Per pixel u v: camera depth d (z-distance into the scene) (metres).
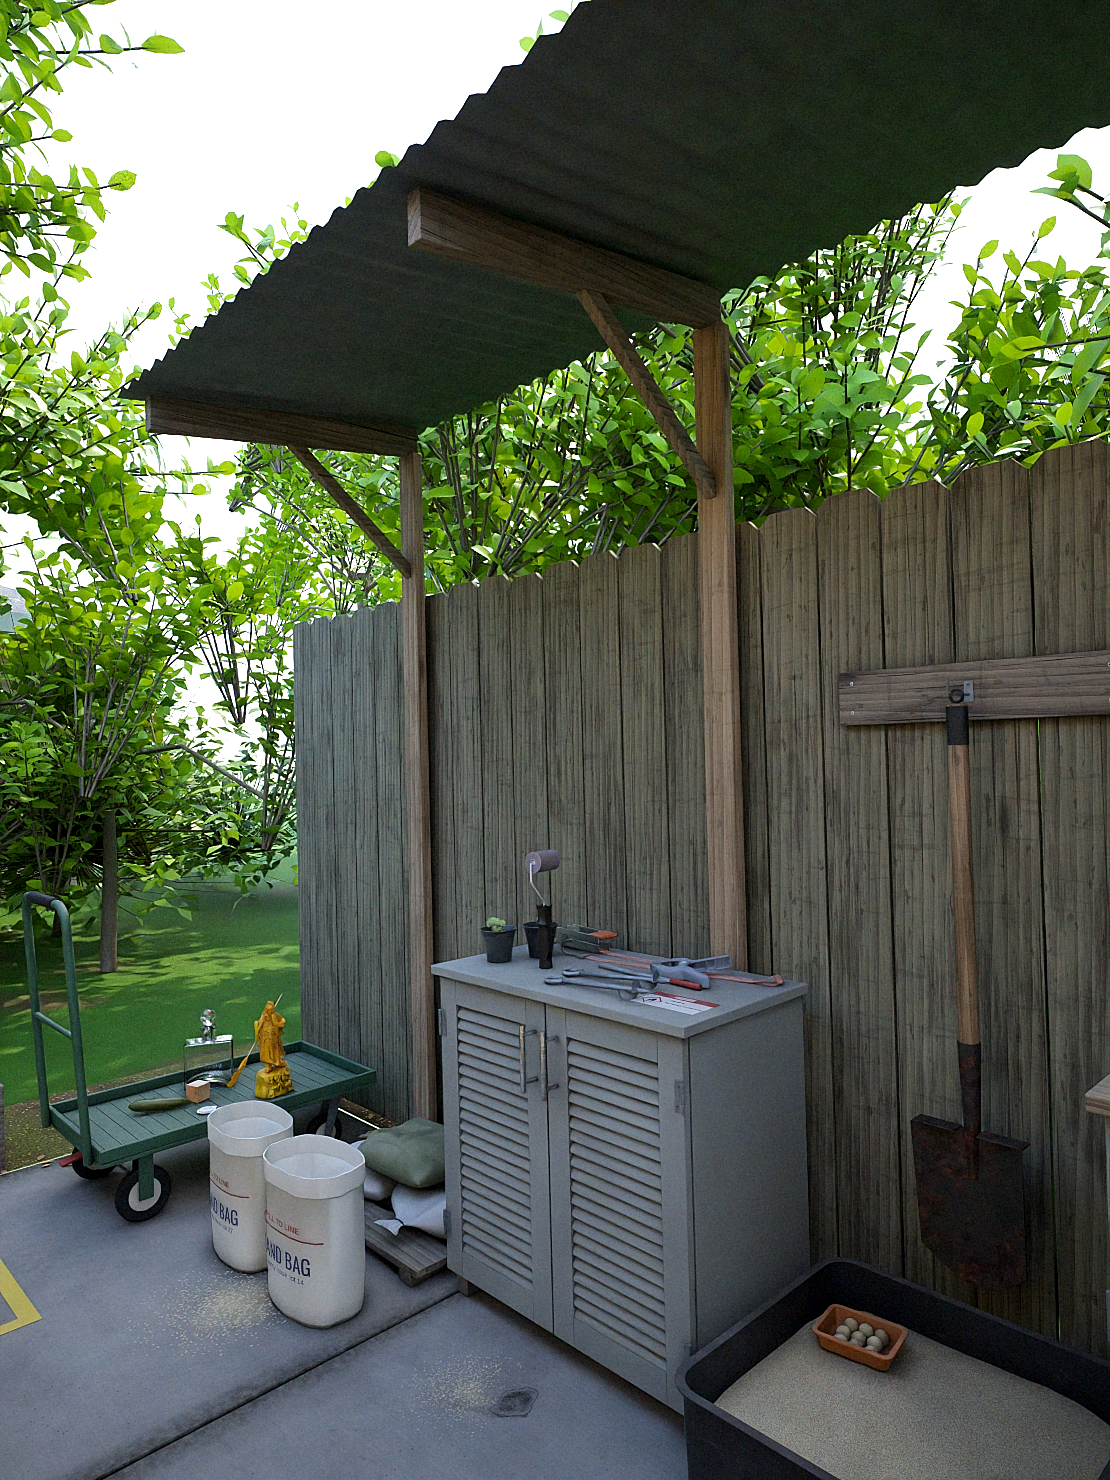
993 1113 1.761
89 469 5.969
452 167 1.564
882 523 1.912
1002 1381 1.637
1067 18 1.350
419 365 2.466
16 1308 2.214
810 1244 2.045
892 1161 1.907
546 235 1.781
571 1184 1.927
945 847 1.824
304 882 3.641
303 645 3.632
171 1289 2.279
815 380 5.087
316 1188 2.099
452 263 1.923
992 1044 1.762
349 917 3.404
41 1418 1.841
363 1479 1.664
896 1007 1.910
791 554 2.066
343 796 3.428
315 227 1.716
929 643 1.843
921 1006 1.861
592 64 1.346
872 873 1.933
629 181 1.661
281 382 2.503
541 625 2.652
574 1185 1.922
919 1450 1.486
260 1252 2.336
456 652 2.935
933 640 1.838
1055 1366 1.609
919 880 1.862
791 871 2.072
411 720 3.009
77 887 5.170
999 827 1.749
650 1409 1.822
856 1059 1.962
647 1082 1.776
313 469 2.775
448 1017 2.216
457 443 7.144
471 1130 2.162
